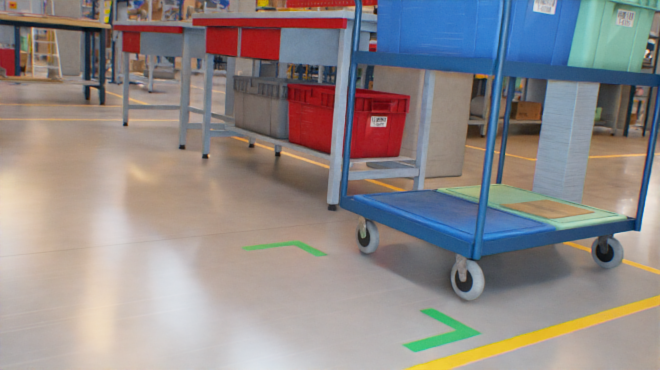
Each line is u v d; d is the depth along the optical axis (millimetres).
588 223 2245
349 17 2765
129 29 4972
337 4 3868
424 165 3298
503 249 1973
